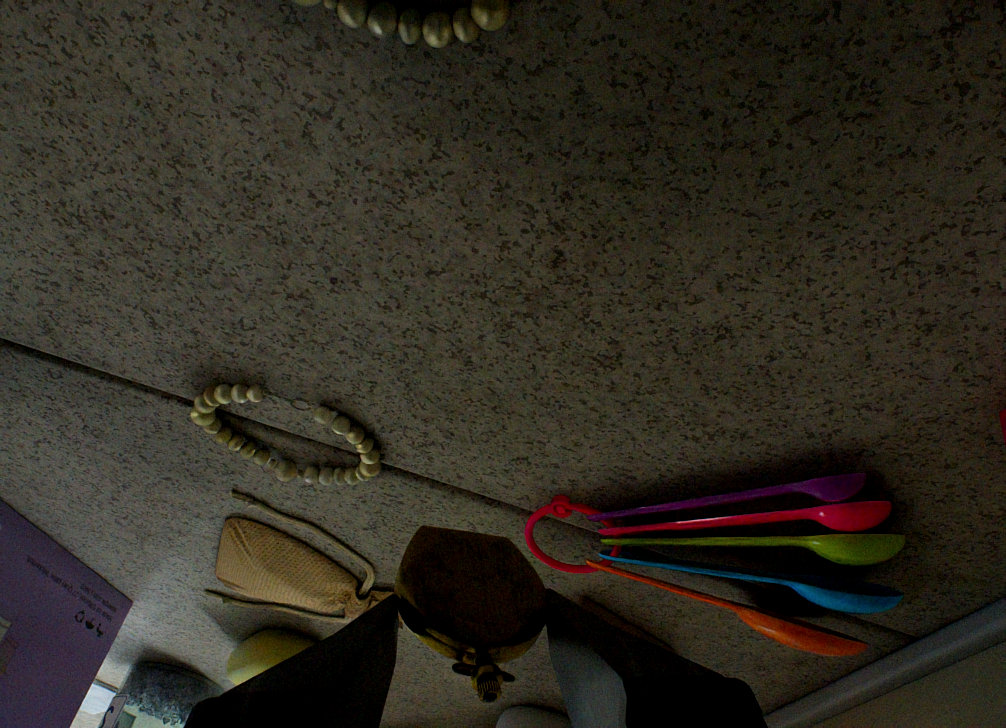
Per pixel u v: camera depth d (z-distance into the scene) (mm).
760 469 300
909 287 225
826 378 257
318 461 357
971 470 277
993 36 171
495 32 192
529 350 275
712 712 173
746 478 306
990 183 197
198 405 327
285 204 246
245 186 244
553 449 316
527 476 333
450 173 225
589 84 197
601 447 308
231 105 222
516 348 275
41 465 413
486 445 322
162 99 225
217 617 532
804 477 298
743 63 186
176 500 413
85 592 504
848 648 329
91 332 316
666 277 239
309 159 231
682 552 355
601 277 244
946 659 357
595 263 240
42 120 239
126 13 207
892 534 292
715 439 292
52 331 321
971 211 203
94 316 308
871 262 221
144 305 297
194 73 217
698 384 271
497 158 219
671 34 184
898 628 369
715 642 417
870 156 197
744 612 344
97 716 818
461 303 264
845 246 218
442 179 227
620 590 394
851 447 280
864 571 339
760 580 327
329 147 227
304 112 219
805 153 200
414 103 211
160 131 234
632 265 238
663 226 225
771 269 229
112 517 444
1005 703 324
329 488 373
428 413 313
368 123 218
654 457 307
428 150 221
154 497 415
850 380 256
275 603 493
